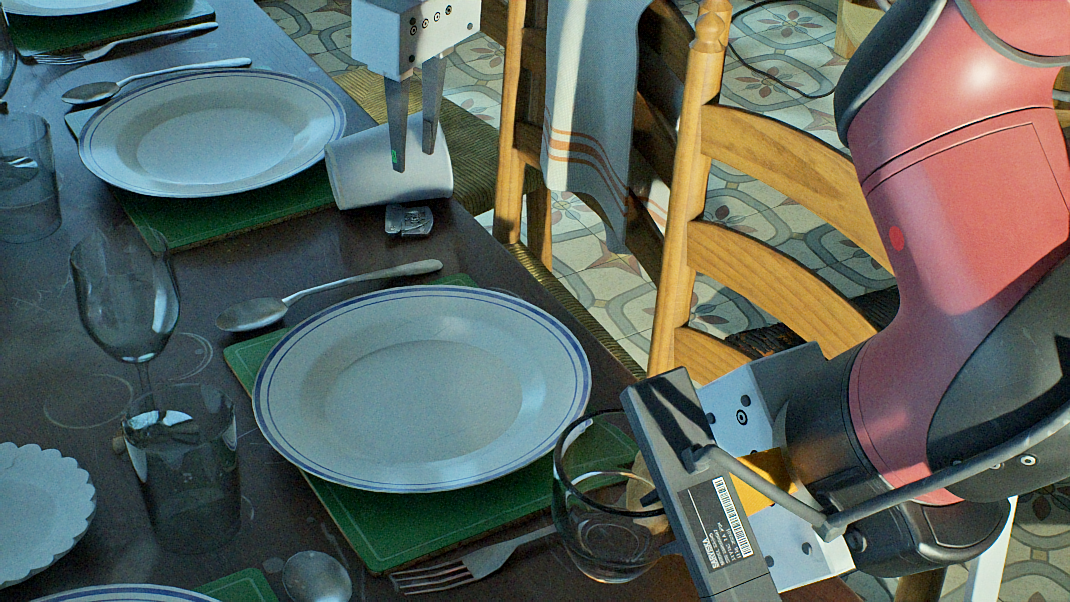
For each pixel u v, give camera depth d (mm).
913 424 677
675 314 1553
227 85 1608
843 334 1352
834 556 775
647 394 750
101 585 1028
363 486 1103
